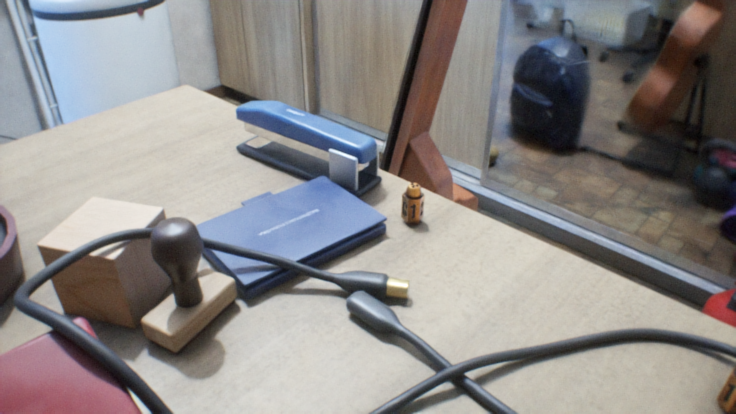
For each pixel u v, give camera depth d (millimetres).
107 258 279
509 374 279
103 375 190
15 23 1727
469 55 1575
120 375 188
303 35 1963
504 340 299
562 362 285
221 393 269
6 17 1764
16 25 1730
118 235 284
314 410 261
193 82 2409
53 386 183
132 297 299
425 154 713
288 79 2134
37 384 182
